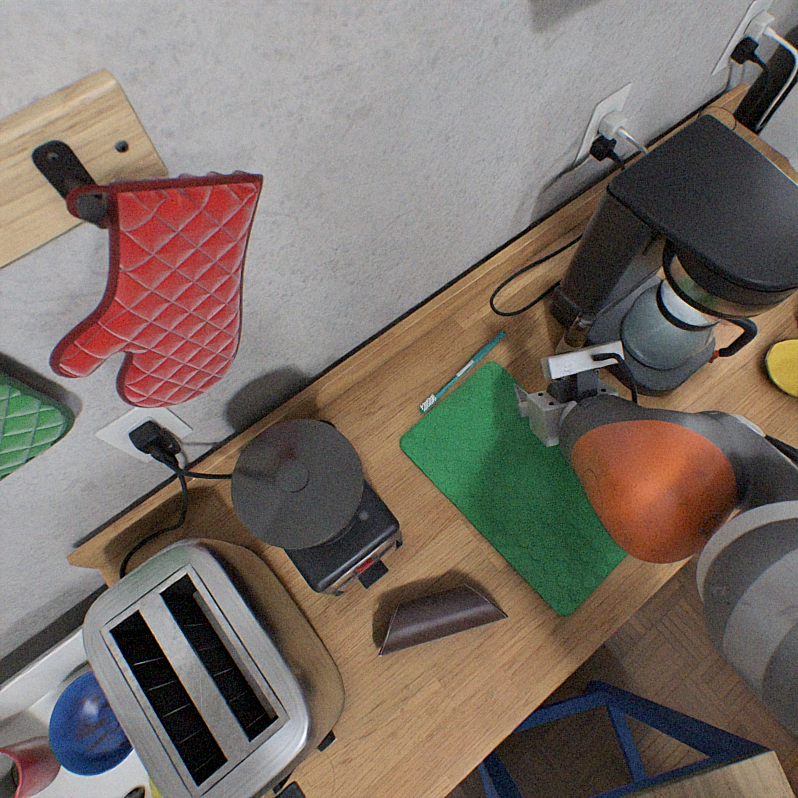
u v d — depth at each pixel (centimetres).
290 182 45.6
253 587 55.9
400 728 64.9
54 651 72.7
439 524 73.4
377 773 63.2
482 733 64.7
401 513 73.9
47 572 70.4
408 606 65.1
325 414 79.0
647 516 44.2
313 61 38.1
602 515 49.8
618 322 80.3
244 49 34.2
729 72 92.4
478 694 66.1
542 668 67.2
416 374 81.2
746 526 36.0
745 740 82.0
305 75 38.6
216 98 35.5
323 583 53.2
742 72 96.6
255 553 70.4
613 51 63.0
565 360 59.1
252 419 75.2
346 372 75.1
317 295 61.7
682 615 153.5
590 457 51.6
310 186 47.5
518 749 141.9
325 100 41.4
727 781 75.0
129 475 65.2
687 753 141.6
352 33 38.4
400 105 47.1
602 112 72.0
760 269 54.1
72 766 74.2
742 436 48.0
